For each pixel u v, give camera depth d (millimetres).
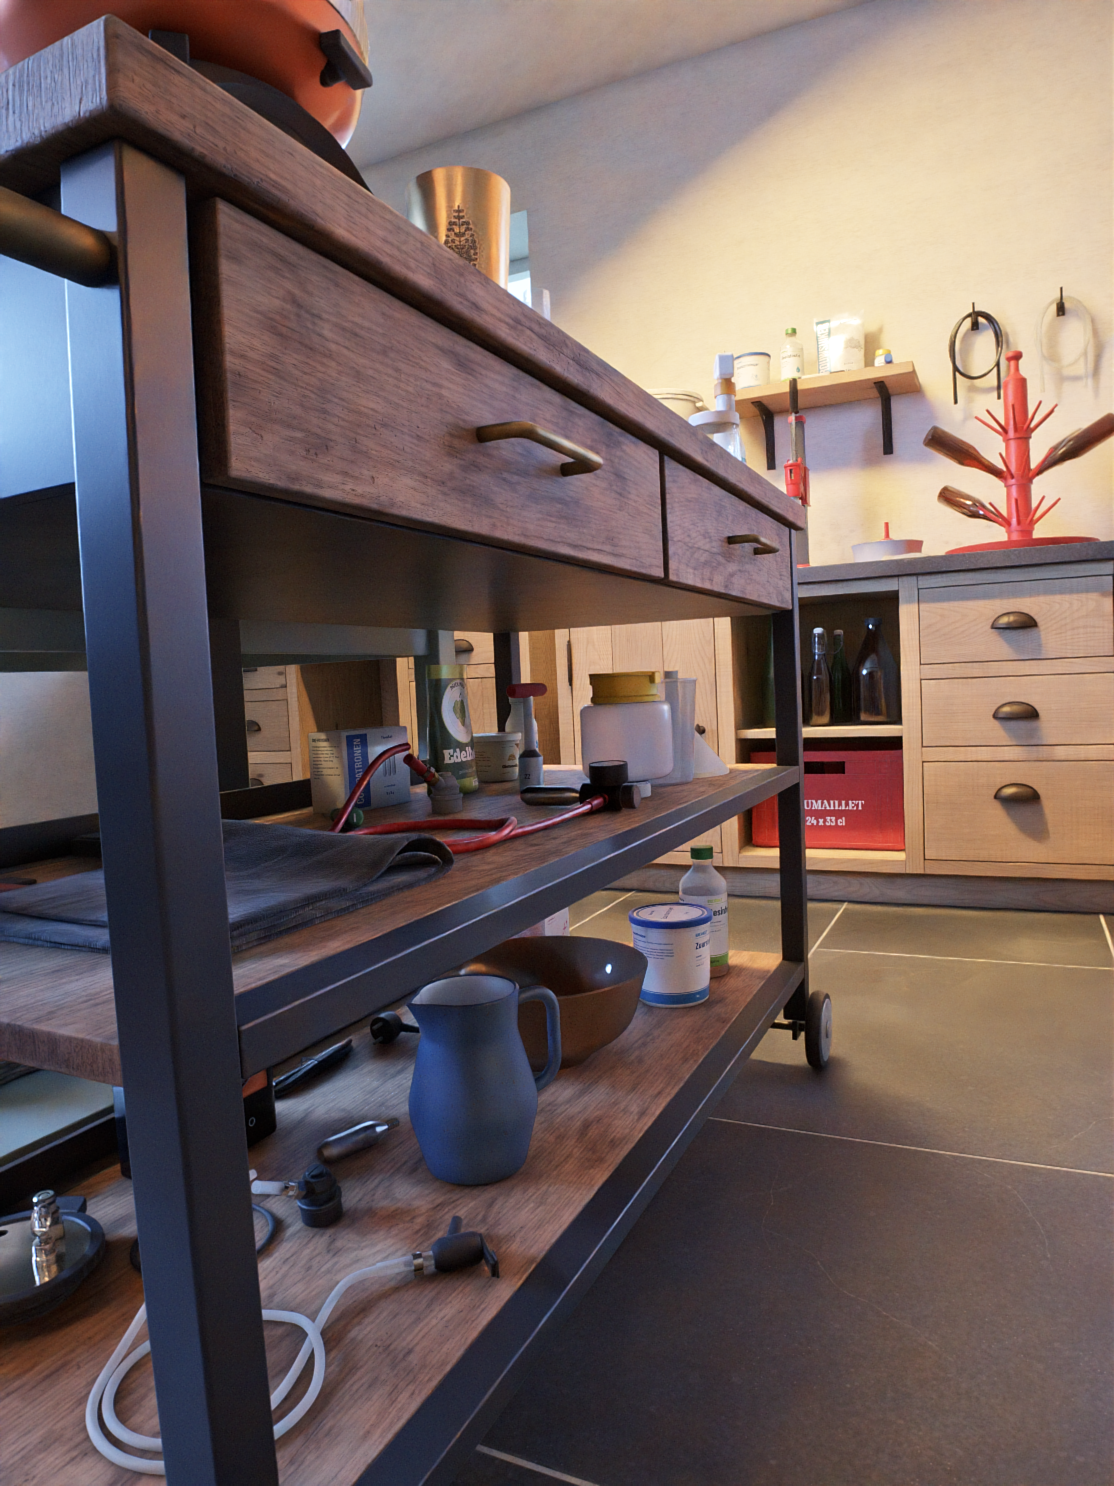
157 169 363
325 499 457
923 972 1890
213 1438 379
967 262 2738
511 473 623
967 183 2718
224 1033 391
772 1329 868
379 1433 549
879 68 2794
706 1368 822
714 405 3100
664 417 861
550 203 3293
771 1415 762
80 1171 881
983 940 2087
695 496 982
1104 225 2576
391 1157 892
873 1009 1699
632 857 807
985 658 2285
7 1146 953
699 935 1266
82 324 360
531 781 1191
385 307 499
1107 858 2201
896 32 2764
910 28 2746
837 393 2817
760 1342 851
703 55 3020
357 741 1113
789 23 2882
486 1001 904
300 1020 433
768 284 2993
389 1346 626
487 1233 758
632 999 1069
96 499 363
